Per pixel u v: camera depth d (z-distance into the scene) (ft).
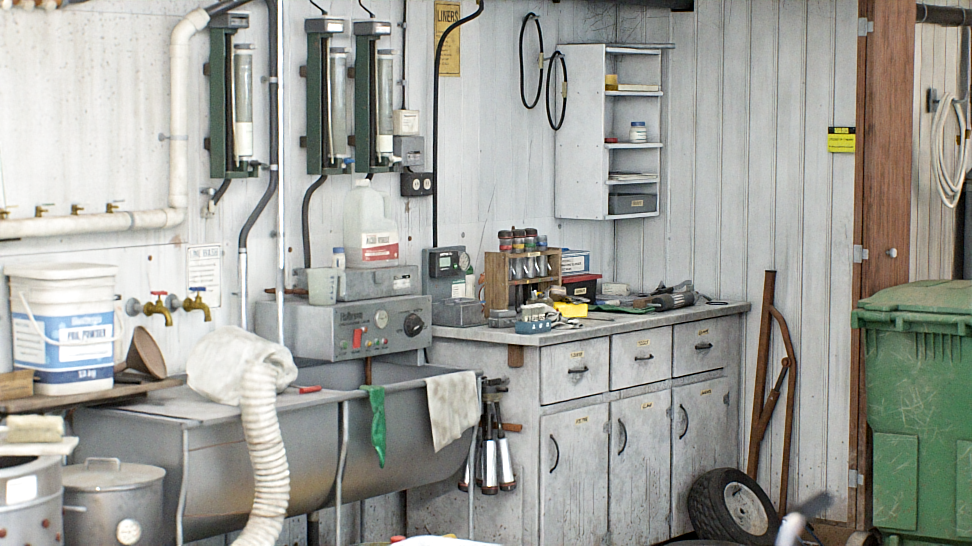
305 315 19.648
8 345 17.608
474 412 20.193
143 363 17.857
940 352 20.814
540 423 21.050
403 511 22.384
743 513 23.415
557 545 21.369
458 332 21.336
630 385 22.394
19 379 16.892
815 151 23.755
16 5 17.458
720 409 24.117
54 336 17.010
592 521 21.911
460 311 21.453
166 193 19.075
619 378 22.195
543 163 24.236
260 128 20.095
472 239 23.148
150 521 16.579
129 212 18.301
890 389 21.162
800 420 24.143
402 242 22.086
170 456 17.215
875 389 21.253
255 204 20.101
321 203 20.927
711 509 22.997
